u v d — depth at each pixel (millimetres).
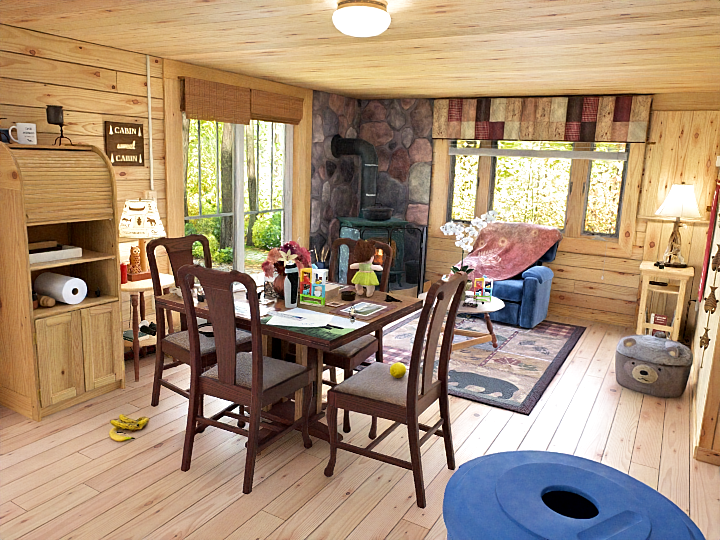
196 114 4337
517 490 1340
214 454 2848
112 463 2732
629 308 5404
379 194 6576
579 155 5436
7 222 2981
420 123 6177
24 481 2558
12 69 3215
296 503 2474
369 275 3067
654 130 5025
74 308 3217
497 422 3319
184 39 3388
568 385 3918
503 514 1263
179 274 2525
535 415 3431
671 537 1207
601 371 4211
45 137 3429
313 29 2986
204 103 4394
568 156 5488
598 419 3409
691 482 2761
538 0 2299
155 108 4098
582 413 3484
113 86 3782
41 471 2642
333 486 2612
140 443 2927
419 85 5075
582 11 2437
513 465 1469
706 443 2946
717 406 2895
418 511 2451
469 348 4581
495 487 1366
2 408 3255
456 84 4914
